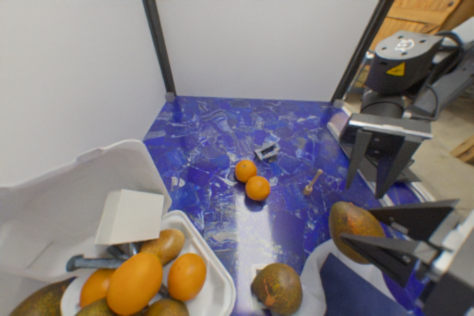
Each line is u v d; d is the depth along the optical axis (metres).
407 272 0.168
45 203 0.228
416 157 1.993
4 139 0.243
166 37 0.715
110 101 0.456
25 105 0.267
